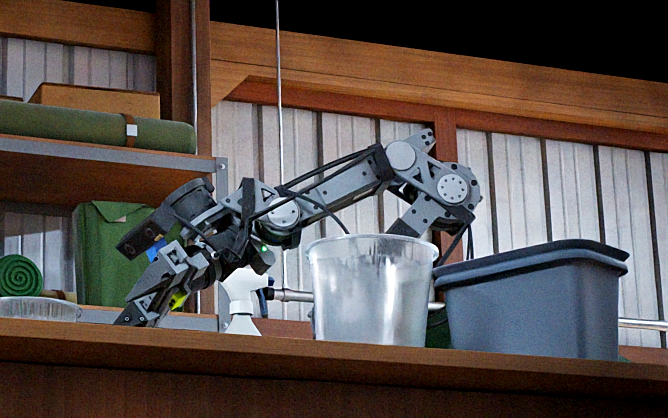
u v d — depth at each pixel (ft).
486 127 21.290
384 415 6.284
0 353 5.730
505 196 21.280
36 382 5.855
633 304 21.536
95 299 16.830
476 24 21.469
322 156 20.532
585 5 22.220
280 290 17.498
